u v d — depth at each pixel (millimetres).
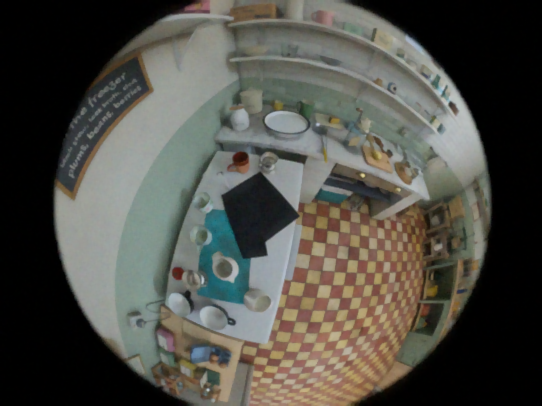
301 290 1210
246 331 413
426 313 588
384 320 935
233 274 448
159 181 470
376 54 293
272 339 962
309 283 1243
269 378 649
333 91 763
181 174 618
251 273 527
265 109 983
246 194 667
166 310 437
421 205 1593
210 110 668
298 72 688
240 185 687
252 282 512
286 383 586
